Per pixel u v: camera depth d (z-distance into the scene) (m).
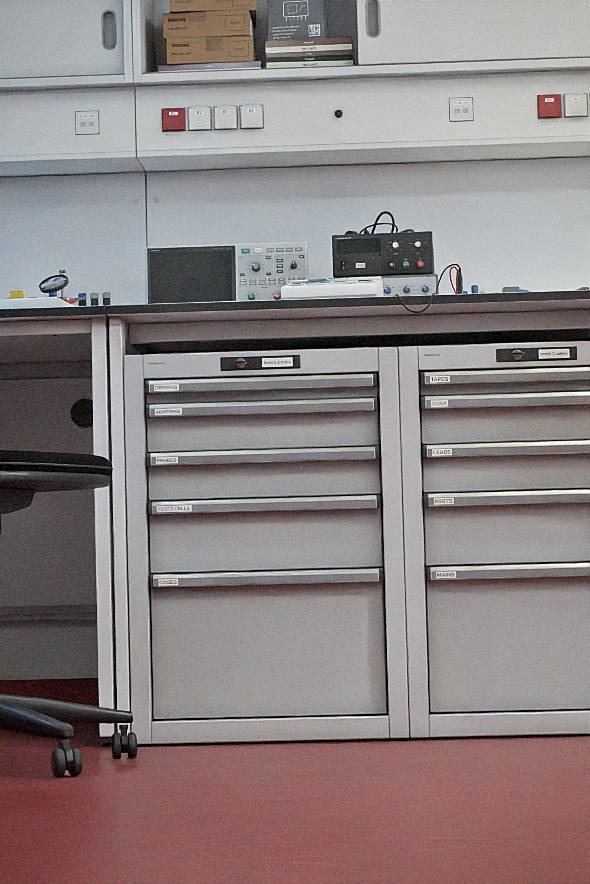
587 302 4.256
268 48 4.913
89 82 4.863
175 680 4.249
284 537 4.259
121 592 4.241
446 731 4.196
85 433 5.067
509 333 4.761
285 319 4.385
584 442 4.216
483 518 4.244
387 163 5.155
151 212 5.050
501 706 4.218
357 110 4.863
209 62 4.918
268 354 4.261
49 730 3.617
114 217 5.053
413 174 5.029
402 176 5.030
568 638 4.221
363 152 4.897
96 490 4.257
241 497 4.269
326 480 4.263
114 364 4.273
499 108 4.849
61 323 4.299
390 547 4.225
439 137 4.851
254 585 4.255
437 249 5.015
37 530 5.056
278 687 4.239
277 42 4.912
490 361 4.241
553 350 4.234
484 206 5.017
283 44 4.910
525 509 4.242
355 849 2.517
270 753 3.971
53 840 2.688
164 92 4.885
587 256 4.999
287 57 4.904
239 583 4.225
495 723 4.193
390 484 4.233
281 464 4.269
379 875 2.290
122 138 4.882
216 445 4.277
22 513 5.061
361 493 4.259
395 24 4.848
